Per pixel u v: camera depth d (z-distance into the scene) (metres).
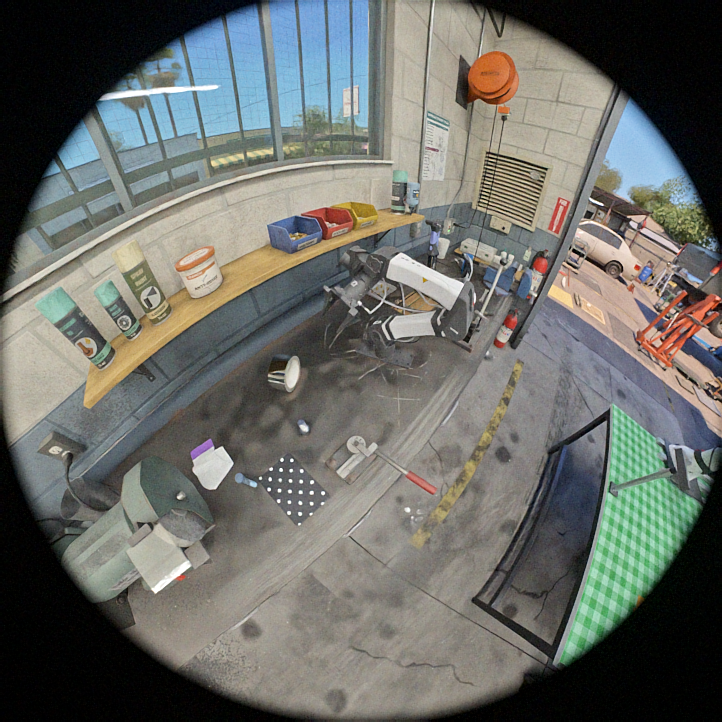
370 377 0.744
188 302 0.427
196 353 0.616
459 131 0.907
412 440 0.600
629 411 1.425
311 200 0.644
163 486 0.291
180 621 0.204
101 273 0.270
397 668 0.477
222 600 0.270
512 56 0.522
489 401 1.670
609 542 0.372
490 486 1.221
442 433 1.512
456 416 1.597
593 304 2.914
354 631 0.639
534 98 0.649
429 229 1.331
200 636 0.194
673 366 1.775
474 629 0.589
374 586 0.841
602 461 1.158
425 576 0.869
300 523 0.442
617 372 1.810
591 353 2.035
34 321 0.170
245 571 0.336
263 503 0.468
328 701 0.347
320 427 0.626
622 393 1.593
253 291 0.686
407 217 0.814
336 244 0.606
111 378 0.272
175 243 0.398
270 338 0.828
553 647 0.222
